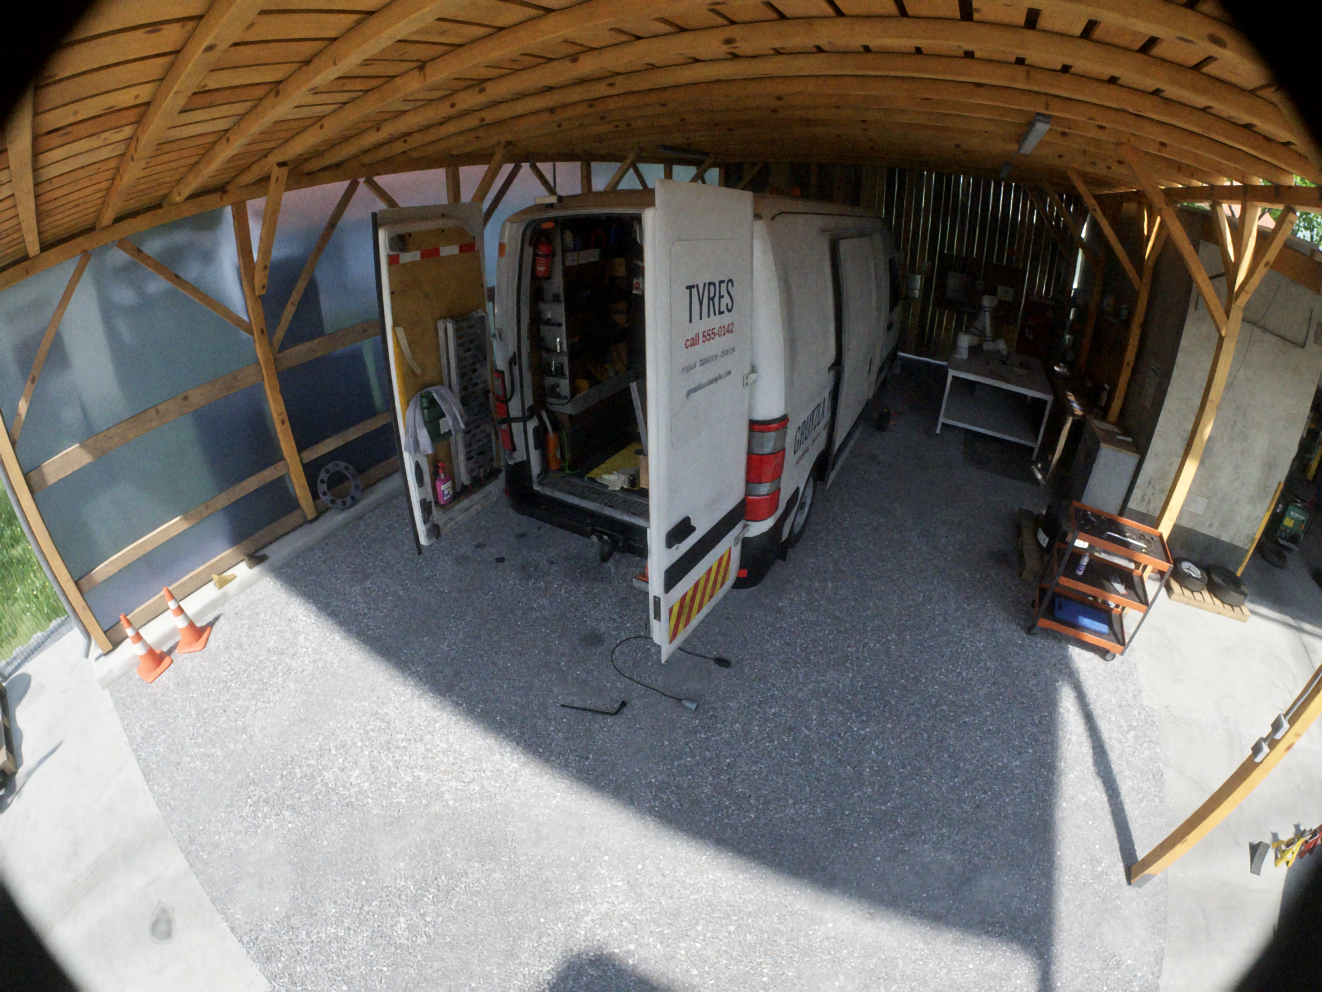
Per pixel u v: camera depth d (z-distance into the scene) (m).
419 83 1.755
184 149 1.677
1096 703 2.657
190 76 0.832
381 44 1.166
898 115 3.018
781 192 8.777
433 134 3.170
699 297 1.979
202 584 3.469
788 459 3.105
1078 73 1.349
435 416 2.886
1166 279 3.290
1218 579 3.185
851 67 1.876
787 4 1.340
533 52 1.836
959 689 2.909
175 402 2.977
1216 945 1.089
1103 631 2.936
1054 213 6.512
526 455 3.837
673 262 1.776
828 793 2.412
